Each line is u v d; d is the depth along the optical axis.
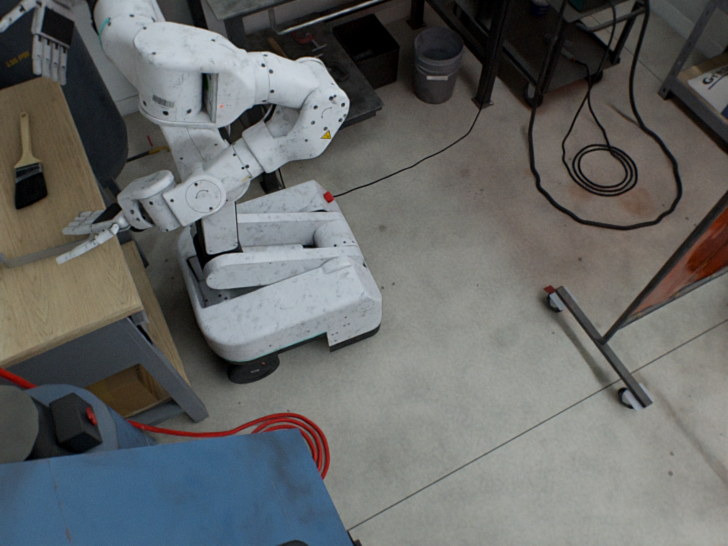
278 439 0.867
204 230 1.619
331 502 0.861
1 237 1.371
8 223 1.390
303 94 1.055
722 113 2.593
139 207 1.200
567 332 2.229
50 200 1.422
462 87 2.854
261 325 1.833
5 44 1.640
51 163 1.477
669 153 2.625
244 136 1.130
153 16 1.012
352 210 2.506
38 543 0.543
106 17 0.978
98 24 0.996
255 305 1.867
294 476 0.841
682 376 2.143
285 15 2.764
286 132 1.113
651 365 2.164
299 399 2.108
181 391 1.805
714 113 2.601
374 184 2.572
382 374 2.152
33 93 1.595
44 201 1.421
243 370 2.021
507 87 2.853
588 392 2.115
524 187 2.561
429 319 2.258
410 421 2.068
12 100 1.583
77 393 1.137
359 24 2.826
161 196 1.117
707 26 2.884
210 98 0.999
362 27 2.848
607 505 1.931
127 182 2.584
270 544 0.733
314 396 2.113
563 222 2.471
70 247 1.342
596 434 2.043
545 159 2.636
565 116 2.760
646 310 1.970
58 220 1.394
